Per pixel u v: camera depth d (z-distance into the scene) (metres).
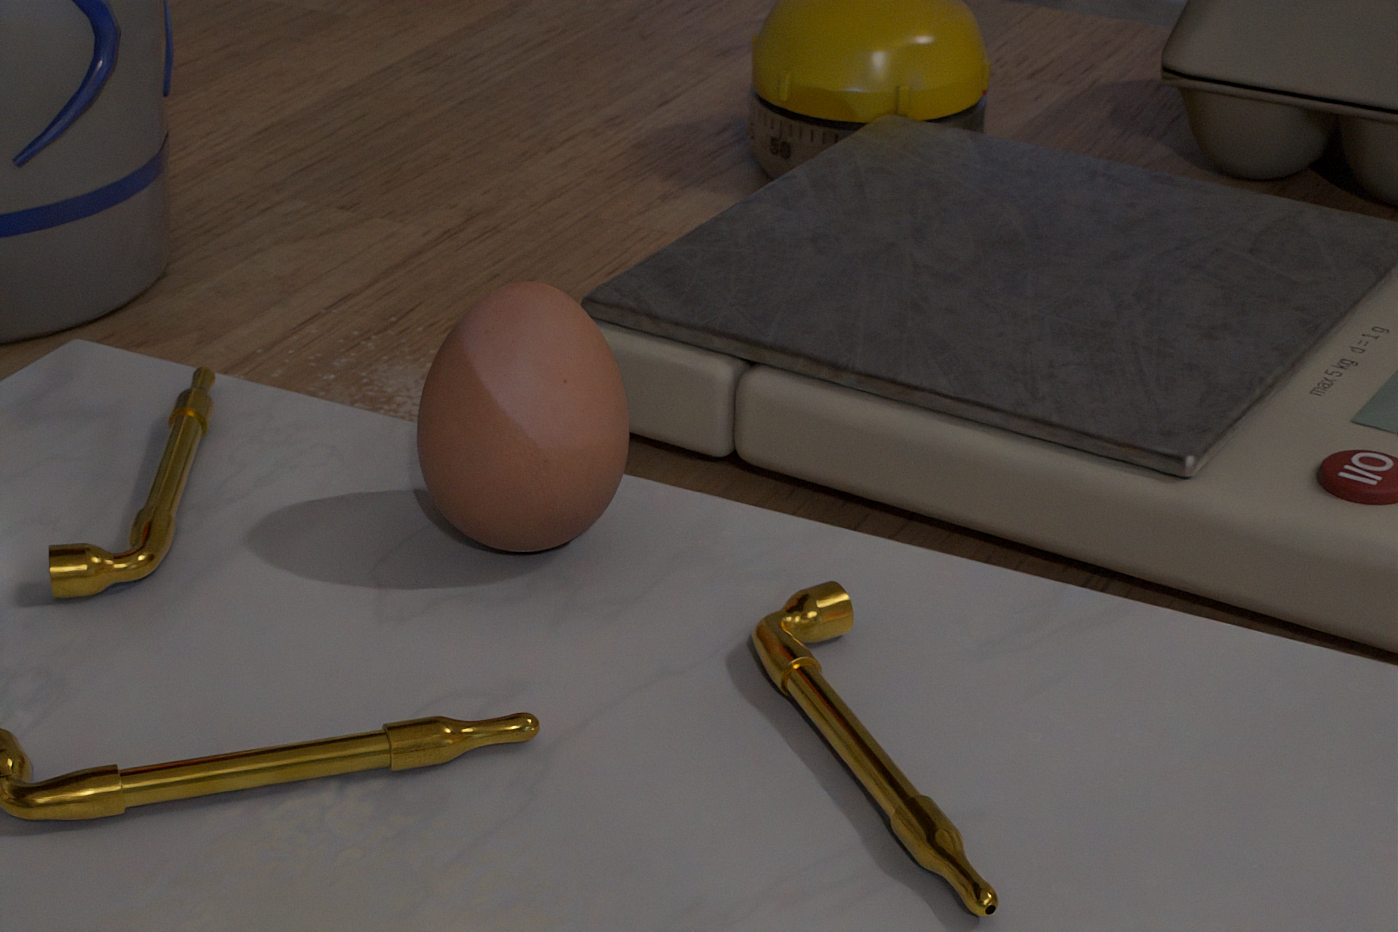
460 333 0.505
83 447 0.570
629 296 0.607
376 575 0.522
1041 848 0.442
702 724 0.475
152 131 0.673
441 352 0.509
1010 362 0.576
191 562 0.526
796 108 0.743
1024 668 0.493
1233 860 0.440
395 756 0.456
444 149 0.791
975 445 0.559
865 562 0.528
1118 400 0.560
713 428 0.596
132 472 0.560
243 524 0.540
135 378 0.601
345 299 0.693
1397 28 0.715
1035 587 0.520
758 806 0.453
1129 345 0.585
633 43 0.880
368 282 0.703
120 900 0.428
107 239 0.667
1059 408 0.556
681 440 0.603
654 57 0.868
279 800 0.453
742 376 0.588
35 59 0.625
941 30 0.736
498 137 0.801
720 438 0.597
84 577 0.507
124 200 0.667
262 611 0.509
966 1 0.924
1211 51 0.740
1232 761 0.466
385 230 0.735
